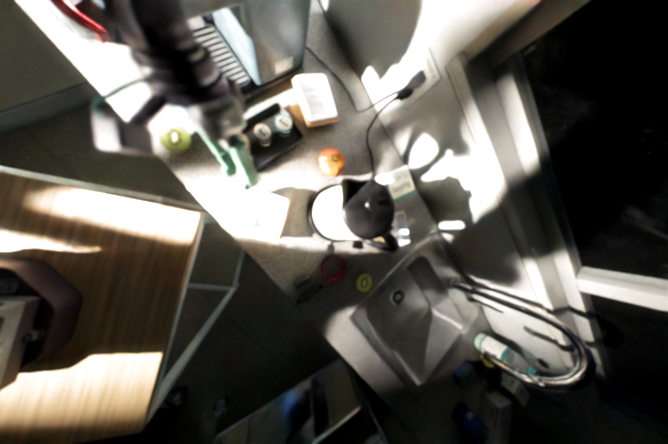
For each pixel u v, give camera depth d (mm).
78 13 283
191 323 1138
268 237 405
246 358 1265
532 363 751
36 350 286
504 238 489
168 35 123
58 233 320
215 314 797
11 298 267
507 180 387
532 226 432
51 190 315
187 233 389
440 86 383
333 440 1547
